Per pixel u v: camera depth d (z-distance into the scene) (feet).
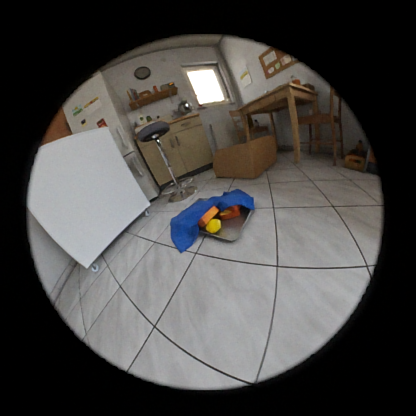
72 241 1.283
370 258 0.363
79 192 1.452
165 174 4.830
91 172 1.648
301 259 0.802
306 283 0.620
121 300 1.013
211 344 0.515
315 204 1.226
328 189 1.315
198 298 0.887
